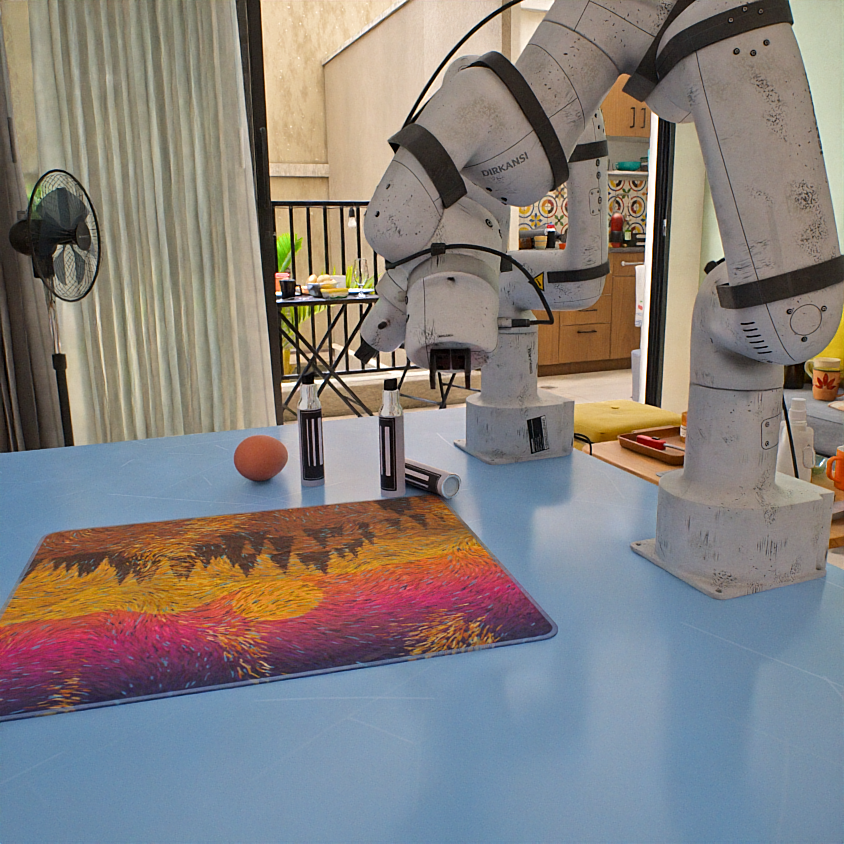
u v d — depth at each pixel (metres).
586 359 5.655
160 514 0.890
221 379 3.123
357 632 0.616
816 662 0.565
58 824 0.417
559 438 1.095
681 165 3.941
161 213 3.026
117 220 2.877
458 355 0.610
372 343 0.900
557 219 5.916
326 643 0.600
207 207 3.057
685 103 0.590
